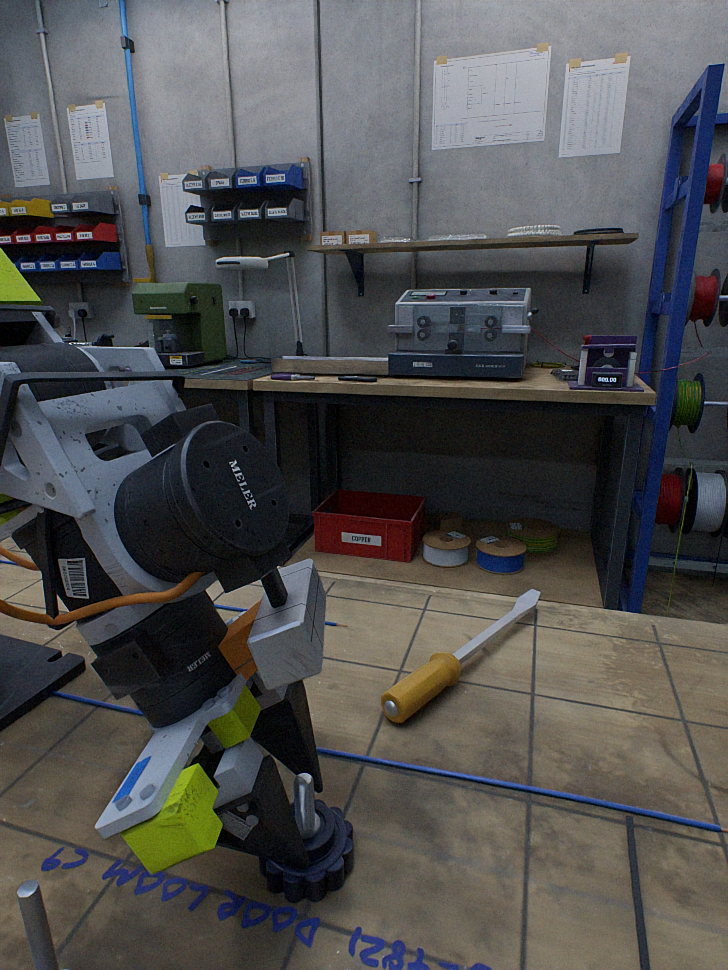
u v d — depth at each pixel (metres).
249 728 0.262
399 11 2.172
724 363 2.192
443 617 0.535
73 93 2.639
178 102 2.511
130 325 2.901
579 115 2.100
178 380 0.282
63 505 0.219
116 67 2.546
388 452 2.692
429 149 2.276
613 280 2.220
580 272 2.245
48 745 0.386
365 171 2.369
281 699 0.313
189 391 2.109
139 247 2.763
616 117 2.069
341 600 0.567
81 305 2.903
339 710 0.415
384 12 2.187
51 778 0.359
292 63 2.332
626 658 0.471
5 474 0.228
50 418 0.226
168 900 0.285
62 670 0.447
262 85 2.390
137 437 0.293
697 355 1.774
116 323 2.922
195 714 0.261
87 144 2.689
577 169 2.150
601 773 0.358
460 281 2.384
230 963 0.258
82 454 0.231
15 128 2.773
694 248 1.694
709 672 0.453
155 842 0.212
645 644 0.490
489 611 0.544
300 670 0.242
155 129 2.575
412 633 0.510
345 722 0.403
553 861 0.302
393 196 2.365
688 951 0.260
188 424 0.226
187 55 2.443
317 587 0.306
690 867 0.299
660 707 0.415
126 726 0.402
